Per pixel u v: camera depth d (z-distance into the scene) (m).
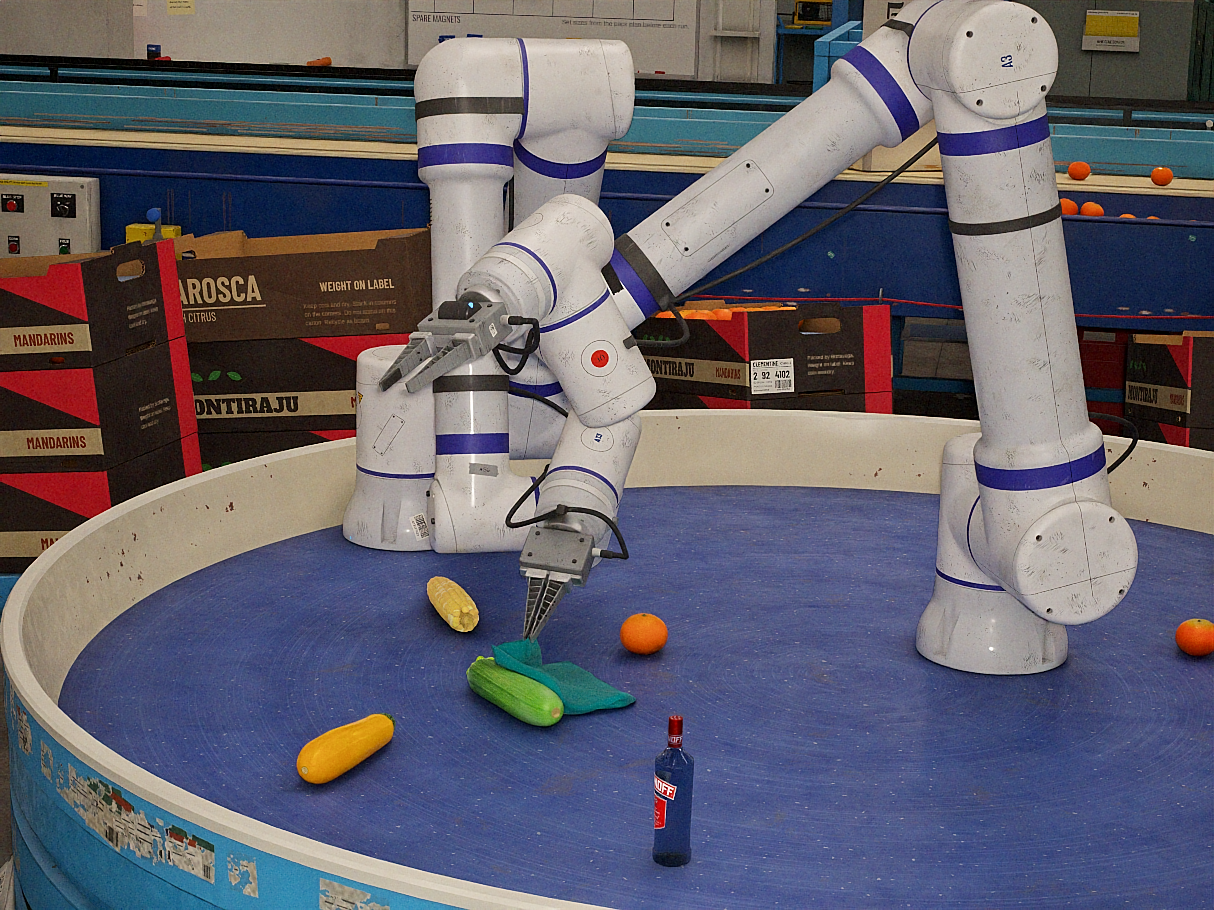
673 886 2.318
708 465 3.922
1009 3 2.618
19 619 2.720
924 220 5.465
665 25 11.265
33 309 3.502
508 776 2.597
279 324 3.913
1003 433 2.779
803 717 2.810
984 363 2.766
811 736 2.747
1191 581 3.427
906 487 3.912
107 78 7.405
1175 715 2.851
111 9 8.718
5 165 5.845
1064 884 2.346
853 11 10.559
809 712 2.828
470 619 3.067
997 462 2.783
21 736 2.511
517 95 3.047
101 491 3.533
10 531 3.601
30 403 3.540
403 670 2.943
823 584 3.364
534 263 2.569
